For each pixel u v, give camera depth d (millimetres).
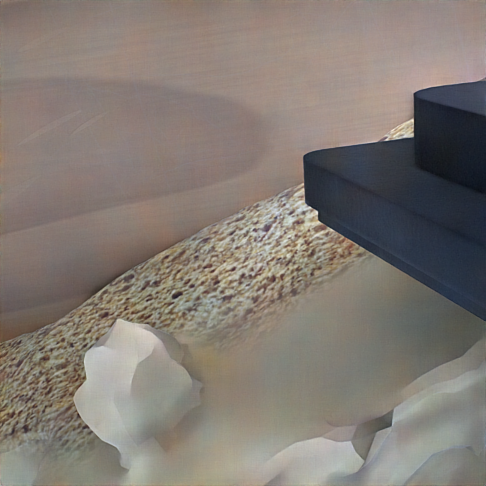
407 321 102
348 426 88
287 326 114
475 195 86
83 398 110
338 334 108
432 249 80
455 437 95
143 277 139
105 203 139
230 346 119
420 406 94
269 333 115
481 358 91
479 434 95
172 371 106
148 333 105
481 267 74
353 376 97
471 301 78
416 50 132
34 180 136
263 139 136
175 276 135
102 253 143
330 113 135
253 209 137
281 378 106
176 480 100
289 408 98
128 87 130
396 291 110
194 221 142
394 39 131
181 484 99
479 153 86
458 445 97
